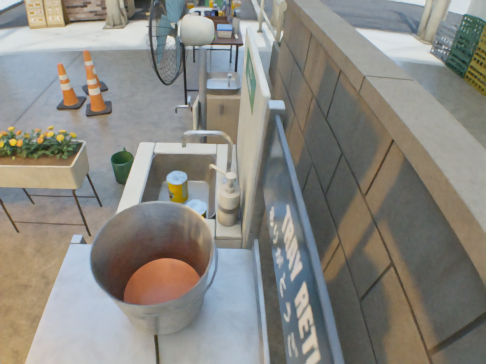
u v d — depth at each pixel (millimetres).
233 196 784
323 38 1018
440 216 477
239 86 1740
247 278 617
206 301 580
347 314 825
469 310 393
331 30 1024
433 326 471
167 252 627
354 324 777
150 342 521
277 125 405
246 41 850
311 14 1196
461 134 542
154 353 507
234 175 763
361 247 766
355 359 751
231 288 600
